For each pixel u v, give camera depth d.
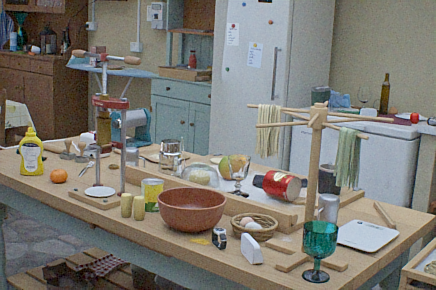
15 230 3.808
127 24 5.621
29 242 3.637
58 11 5.800
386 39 4.031
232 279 1.635
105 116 2.034
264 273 1.589
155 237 1.808
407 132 3.374
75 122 6.082
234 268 1.624
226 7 3.971
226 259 1.666
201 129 4.766
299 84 3.927
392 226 1.945
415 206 3.493
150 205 1.992
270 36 3.786
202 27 5.031
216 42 4.070
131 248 1.984
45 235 3.759
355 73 4.220
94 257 3.046
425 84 3.904
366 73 4.166
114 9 5.708
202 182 2.236
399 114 3.777
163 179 2.184
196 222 1.786
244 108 4.004
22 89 6.140
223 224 1.932
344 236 1.826
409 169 3.443
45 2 6.377
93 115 6.145
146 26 5.467
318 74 4.102
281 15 3.710
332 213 1.903
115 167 2.480
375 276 1.889
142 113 2.895
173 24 5.071
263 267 1.626
